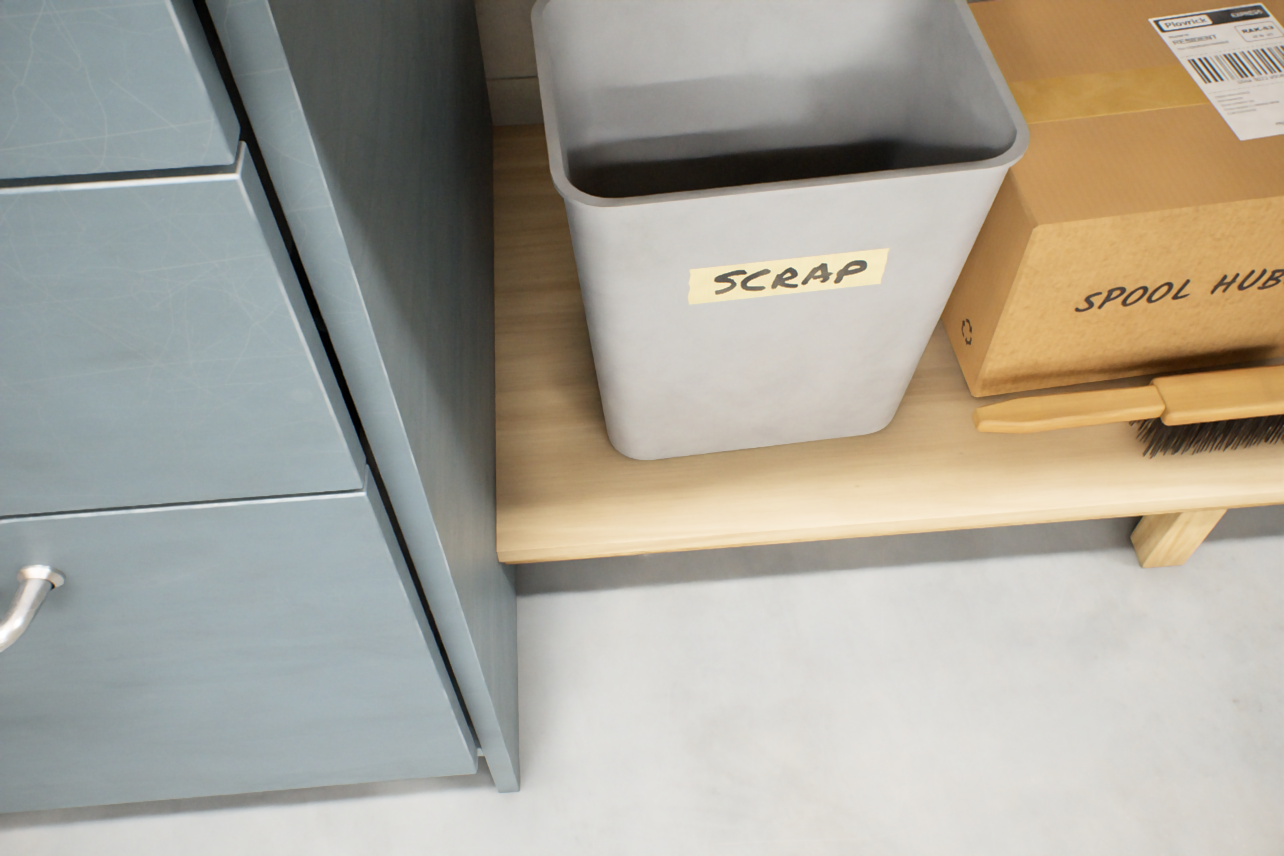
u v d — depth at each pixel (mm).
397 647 646
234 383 442
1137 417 879
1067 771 936
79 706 676
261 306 408
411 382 539
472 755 808
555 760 946
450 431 665
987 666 989
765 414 883
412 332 553
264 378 441
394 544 573
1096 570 1042
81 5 307
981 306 909
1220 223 819
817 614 1020
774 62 842
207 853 907
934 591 1031
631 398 839
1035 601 1025
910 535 1065
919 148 844
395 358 500
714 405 862
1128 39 913
